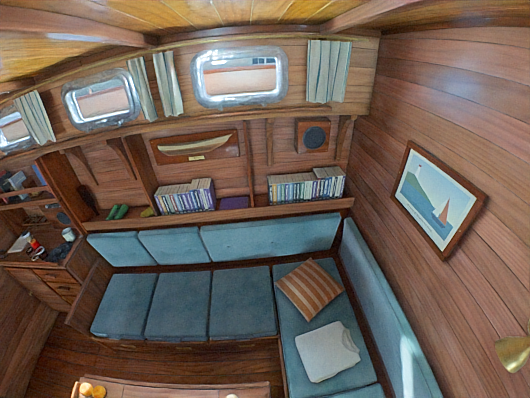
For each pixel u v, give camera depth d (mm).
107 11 349
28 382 987
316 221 1400
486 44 375
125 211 1420
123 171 1317
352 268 1364
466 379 468
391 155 947
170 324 1246
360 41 861
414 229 820
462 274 561
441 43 527
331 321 1238
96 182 1321
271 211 1385
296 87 983
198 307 1351
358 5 489
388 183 995
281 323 1256
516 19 265
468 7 320
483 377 406
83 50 620
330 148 1384
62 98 832
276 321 1368
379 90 954
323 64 830
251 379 1287
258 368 1352
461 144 544
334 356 1023
